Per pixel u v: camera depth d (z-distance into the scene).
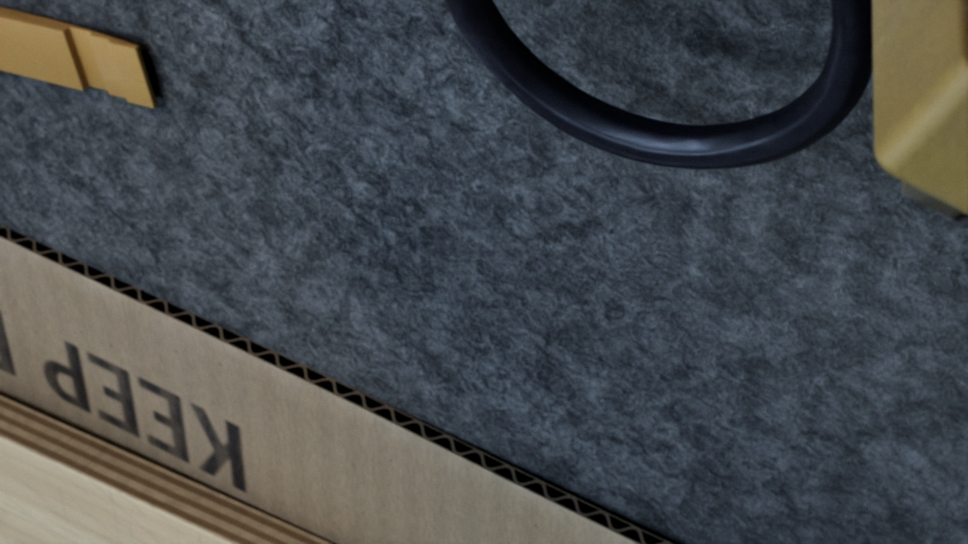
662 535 0.419
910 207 0.326
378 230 0.403
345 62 0.375
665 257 0.364
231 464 0.485
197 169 0.422
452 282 0.401
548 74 0.309
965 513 0.366
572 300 0.385
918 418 0.356
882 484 0.373
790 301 0.354
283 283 0.432
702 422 0.388
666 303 0.372
